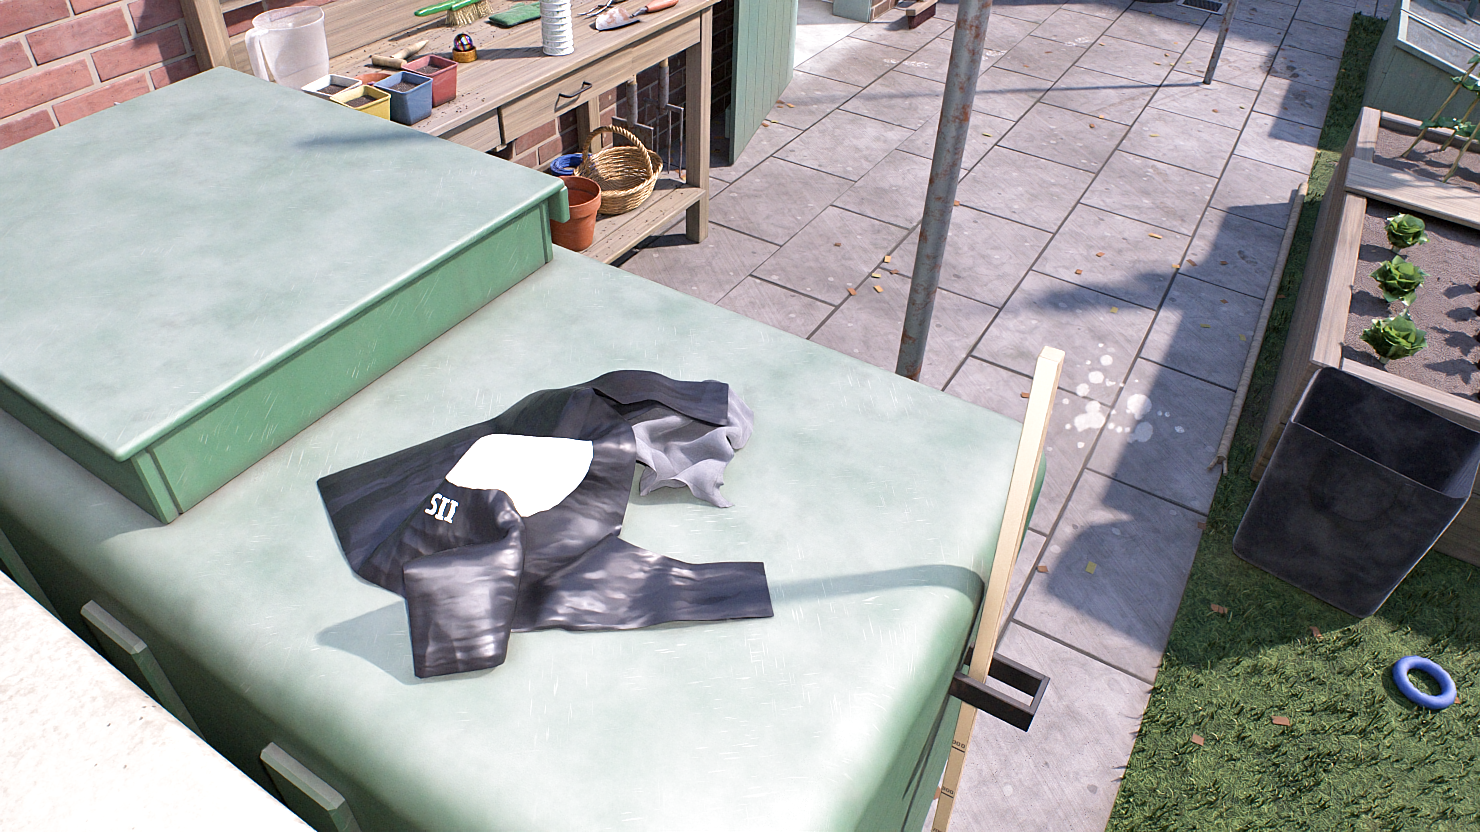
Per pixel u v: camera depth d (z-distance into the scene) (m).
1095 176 3.989
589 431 0.843
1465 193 3.052
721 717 0.691
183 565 0.776
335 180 1.064
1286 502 2.206
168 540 0.794
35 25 1.833
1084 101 4.603
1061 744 1.978
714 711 0.694
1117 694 2.075
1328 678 2.118
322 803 0.732
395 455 0.875
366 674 0.705
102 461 0.804
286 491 0.843
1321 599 2.282
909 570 0.802
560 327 1.044
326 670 0.708
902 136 4.200
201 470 0.815
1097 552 2.389
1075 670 2.120
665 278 3.263
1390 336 2.341
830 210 3.666
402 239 0.972
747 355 1.018
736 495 0.861
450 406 0.938
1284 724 2.021
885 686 0.722
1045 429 0.710
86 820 0.430
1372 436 2.273
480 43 2.532
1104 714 2.036
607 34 2.612
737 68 3.649
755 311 3.134
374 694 0.693
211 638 0.741
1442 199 3.008
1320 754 1.949
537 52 2.495
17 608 0.519
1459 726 2.025
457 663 0.700
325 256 0.944
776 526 0.834
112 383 0.785
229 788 0.447
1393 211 3.043
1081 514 2.488
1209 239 3.622
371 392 0.950
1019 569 2.340
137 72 2.052
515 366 0.990
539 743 0.669
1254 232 3.682
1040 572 2.334
